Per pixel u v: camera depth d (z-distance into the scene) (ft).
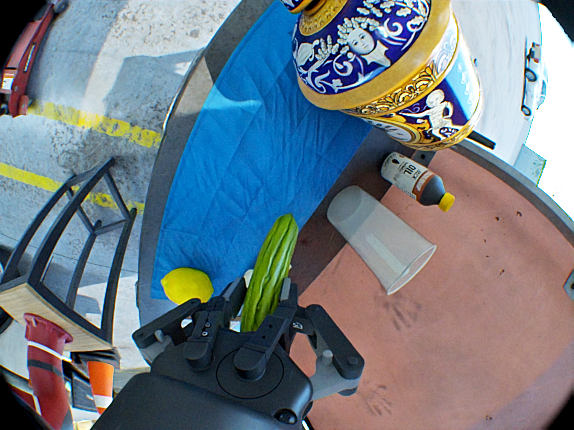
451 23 0.166
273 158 0.865
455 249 1.278
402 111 0.415
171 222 0.819
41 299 0.515
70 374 1.442
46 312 0.558
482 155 0.902
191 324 0.390
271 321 0.316
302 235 1.323
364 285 1.904
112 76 1.544
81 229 2.573
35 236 1.724
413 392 1.111
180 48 1.868
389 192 1.910
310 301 2.415
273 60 0.578
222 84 0.566
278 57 0.576
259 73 0.594
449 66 0.249
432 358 1.135
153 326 0.284
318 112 0.806
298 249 1.407
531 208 0.739
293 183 1.009
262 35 0.493
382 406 1.255
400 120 0.468
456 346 1.015
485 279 1.004
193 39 1.860
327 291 2.253
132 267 3.843
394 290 0.979
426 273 1.441
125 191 2.819
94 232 2.465
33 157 1.141
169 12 1.333
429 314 1.310
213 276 1.184
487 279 0.989
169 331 0.302
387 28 0.216
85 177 1.904
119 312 4.455
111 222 2.958
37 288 0.508
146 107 2.209
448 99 0.347
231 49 0.492
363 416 1.335
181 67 2.091
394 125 0.516
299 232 1.289
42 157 1.316
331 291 2.208
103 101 1.698
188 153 0.674
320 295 2.318
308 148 0.911
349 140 0.983
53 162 1.553
